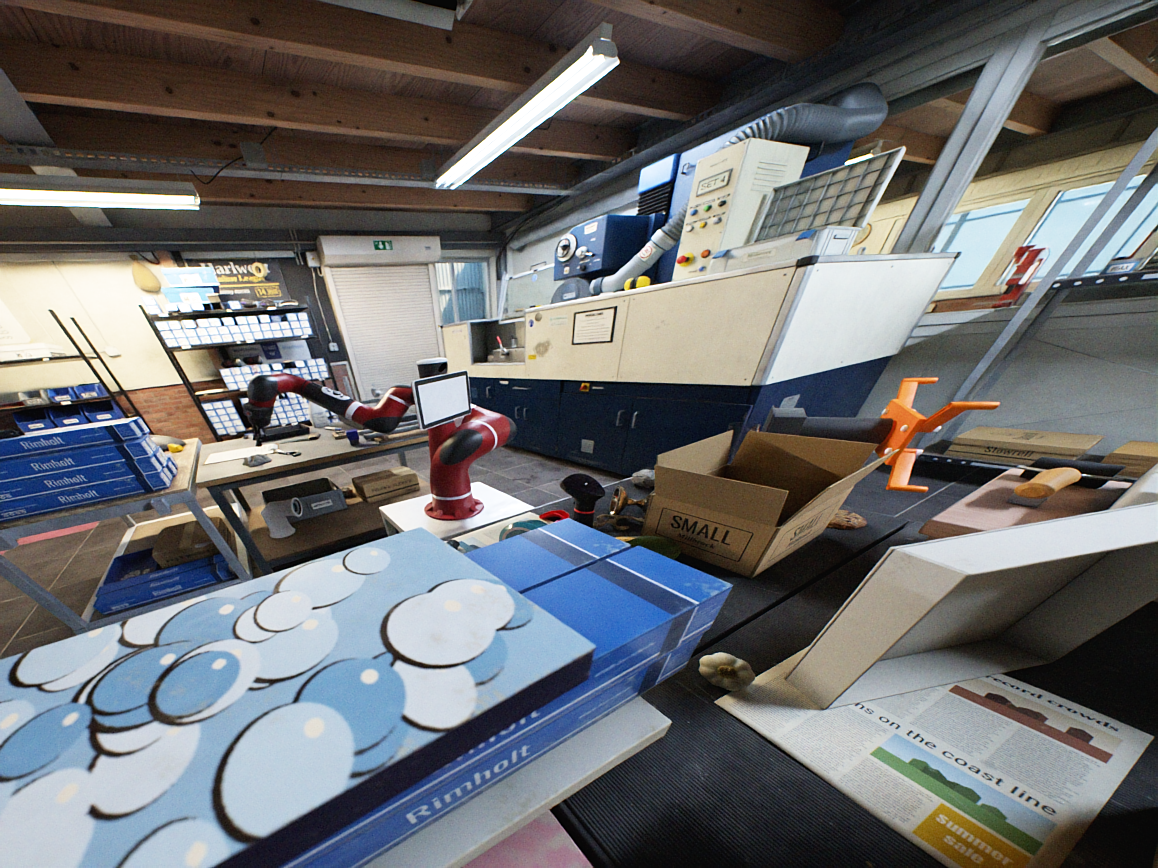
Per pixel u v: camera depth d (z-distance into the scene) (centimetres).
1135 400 180.2
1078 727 34.7
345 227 384.6
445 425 105.9
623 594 29.9
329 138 250.5
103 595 152.4
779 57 192.9
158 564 180.8
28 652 25.1
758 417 187.5
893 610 30.6
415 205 341.4
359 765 16.1
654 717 32.8
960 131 187.0
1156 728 34.1
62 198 218.3
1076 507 45.1
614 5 150.5
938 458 209.4
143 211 317.6
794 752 35.2
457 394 106.7
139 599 152.6
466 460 107.3
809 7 181.0
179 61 175.2
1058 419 195.1
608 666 26.3
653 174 221.3
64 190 209.6
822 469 64.1
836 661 36.0
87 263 318.4
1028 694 37.9
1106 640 42.7
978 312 204.2
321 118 206.2
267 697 19.8
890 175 140.2
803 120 164.7
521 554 36.9
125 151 217.0
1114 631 43.7
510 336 358.2
